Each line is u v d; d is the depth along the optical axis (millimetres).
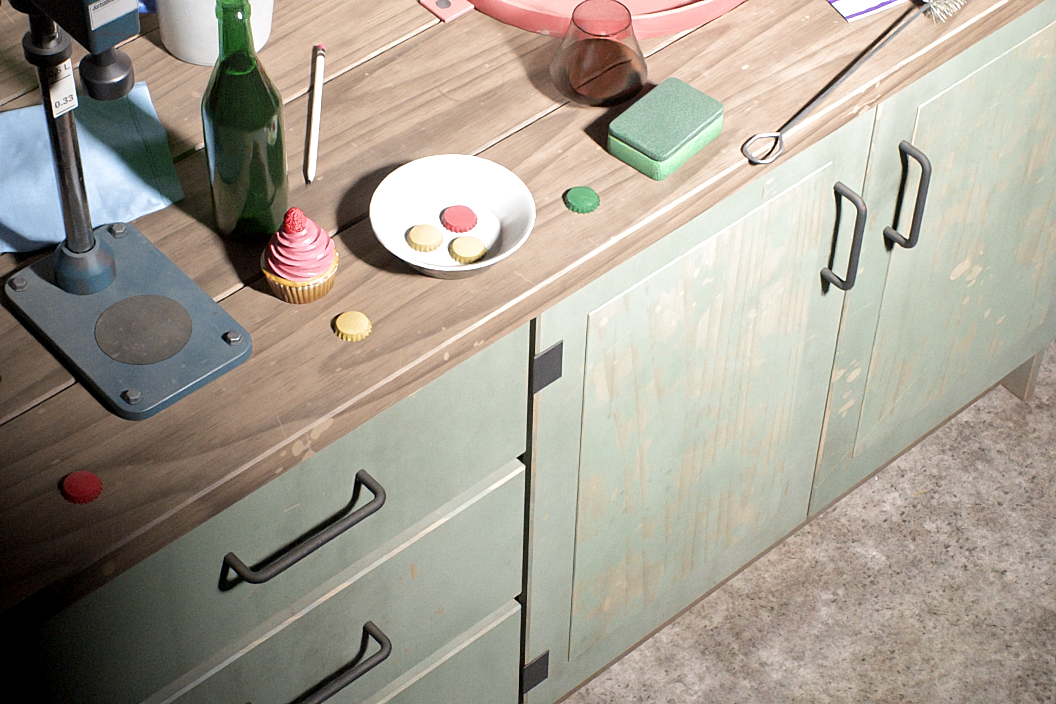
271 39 2221
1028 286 2787
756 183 2205
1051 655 2790
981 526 2922
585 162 2111
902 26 2219
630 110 2112
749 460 2542
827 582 2859
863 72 2202
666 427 2364
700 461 2462
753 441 2521
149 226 2046
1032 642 2803
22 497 1838
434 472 2113
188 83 2176
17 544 1806
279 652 2111
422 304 1987
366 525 2086
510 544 2289
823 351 2515
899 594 2848
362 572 2133
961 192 2512
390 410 2004
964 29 2255
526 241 2041
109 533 1815
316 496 2003
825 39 2234
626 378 2248
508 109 2158
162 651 1981
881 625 2816
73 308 1960
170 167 2088
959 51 2275
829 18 2256
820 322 2469
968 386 2847
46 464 1861
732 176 2118
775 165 2159
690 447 2427
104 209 2056
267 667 2112
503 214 2047
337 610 2138
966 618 2825
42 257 2018
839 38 2235
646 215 2066
